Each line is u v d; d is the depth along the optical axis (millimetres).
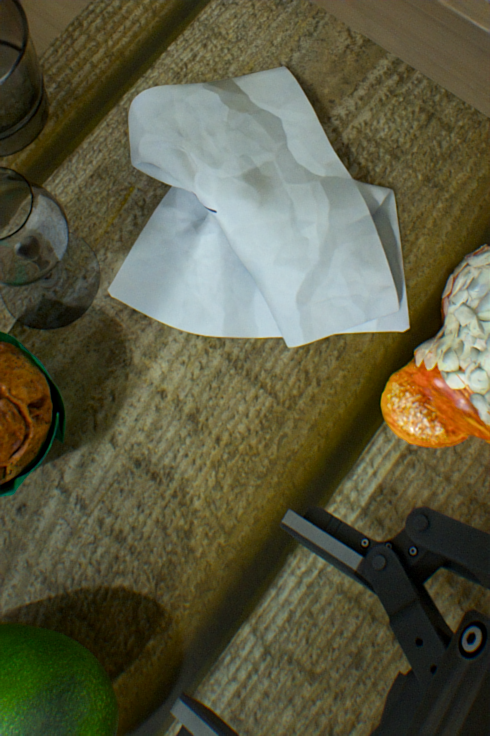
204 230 579
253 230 560
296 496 541
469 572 342
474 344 518
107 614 519
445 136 628
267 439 554
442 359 521
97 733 437
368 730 495
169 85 610
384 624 514
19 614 520
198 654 511
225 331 574
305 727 496
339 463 548
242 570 526
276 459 549
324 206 574
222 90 615
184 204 612
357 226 575
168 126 584
